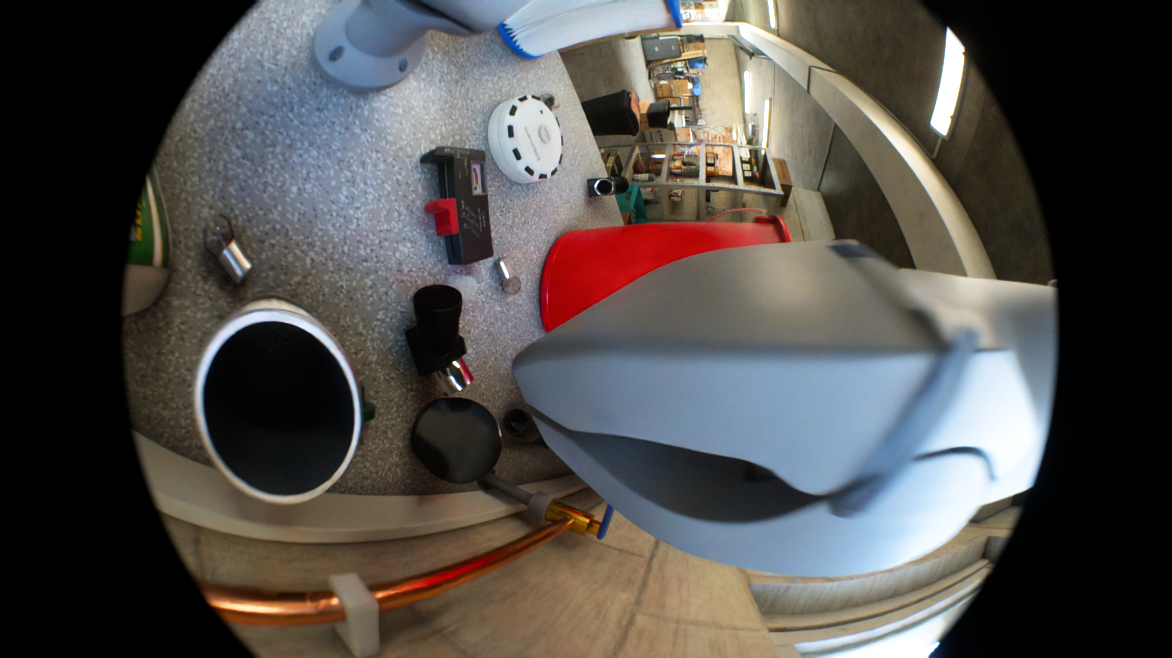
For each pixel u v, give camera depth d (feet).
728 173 22.879
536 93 0.874
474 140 0.695
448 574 0.294
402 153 0.494
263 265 0.250
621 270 1.012
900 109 1.159
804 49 3.313
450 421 0.692
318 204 0.340
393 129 0.441
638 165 6.743
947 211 0.826
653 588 0.570
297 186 0.276
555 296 1.158
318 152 0.290
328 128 0.284
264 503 0.174
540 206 1.104
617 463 0.194
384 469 0.569
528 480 1.330
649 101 10.651
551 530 0.649
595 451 0.203
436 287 0.609
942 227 0.900
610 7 0.444
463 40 0.467
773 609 0.469
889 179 1.689
